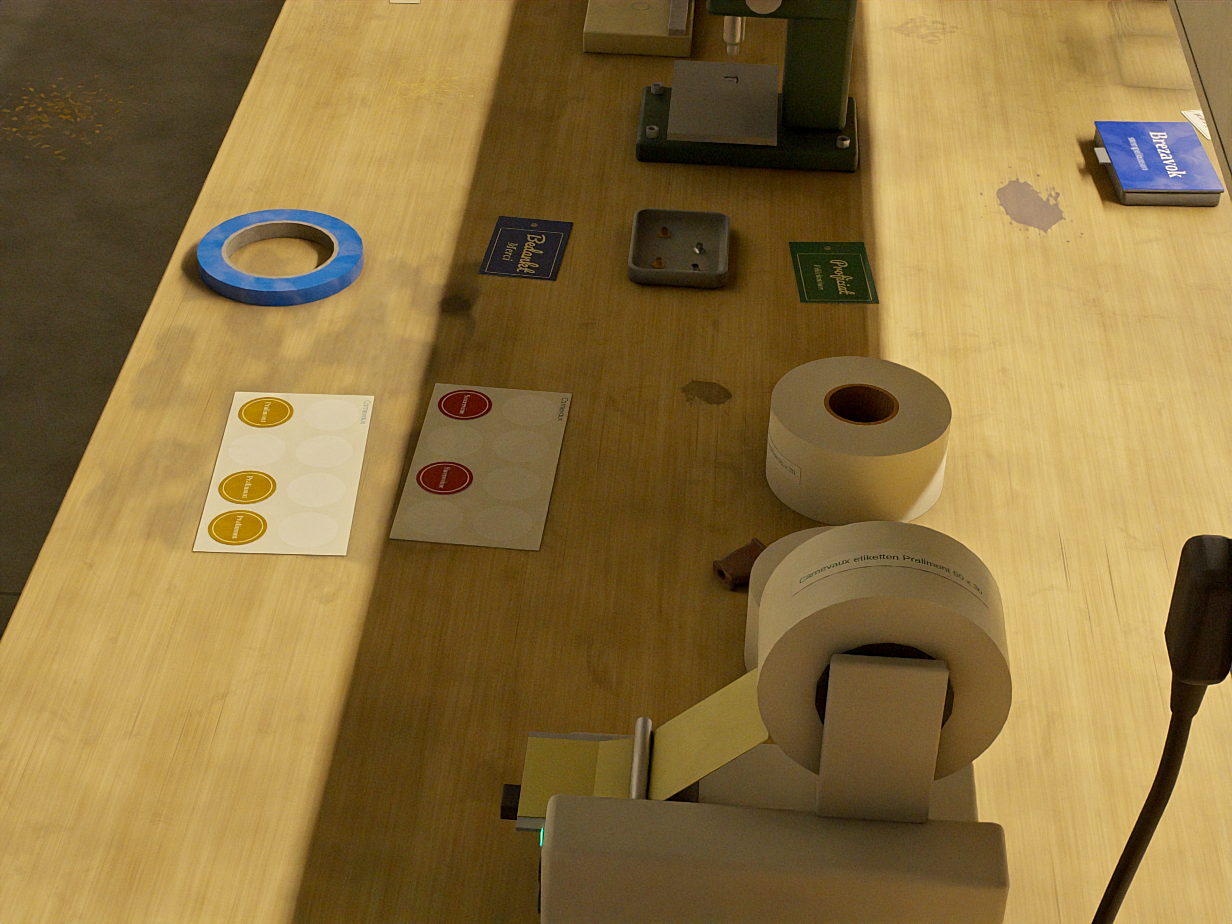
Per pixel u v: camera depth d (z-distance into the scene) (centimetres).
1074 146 180.5
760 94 175.3
